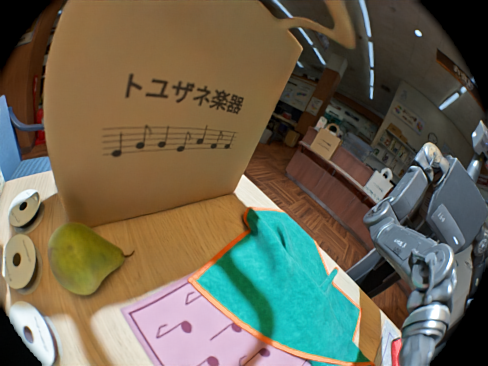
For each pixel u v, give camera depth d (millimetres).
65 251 76
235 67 168
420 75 1186
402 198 269
